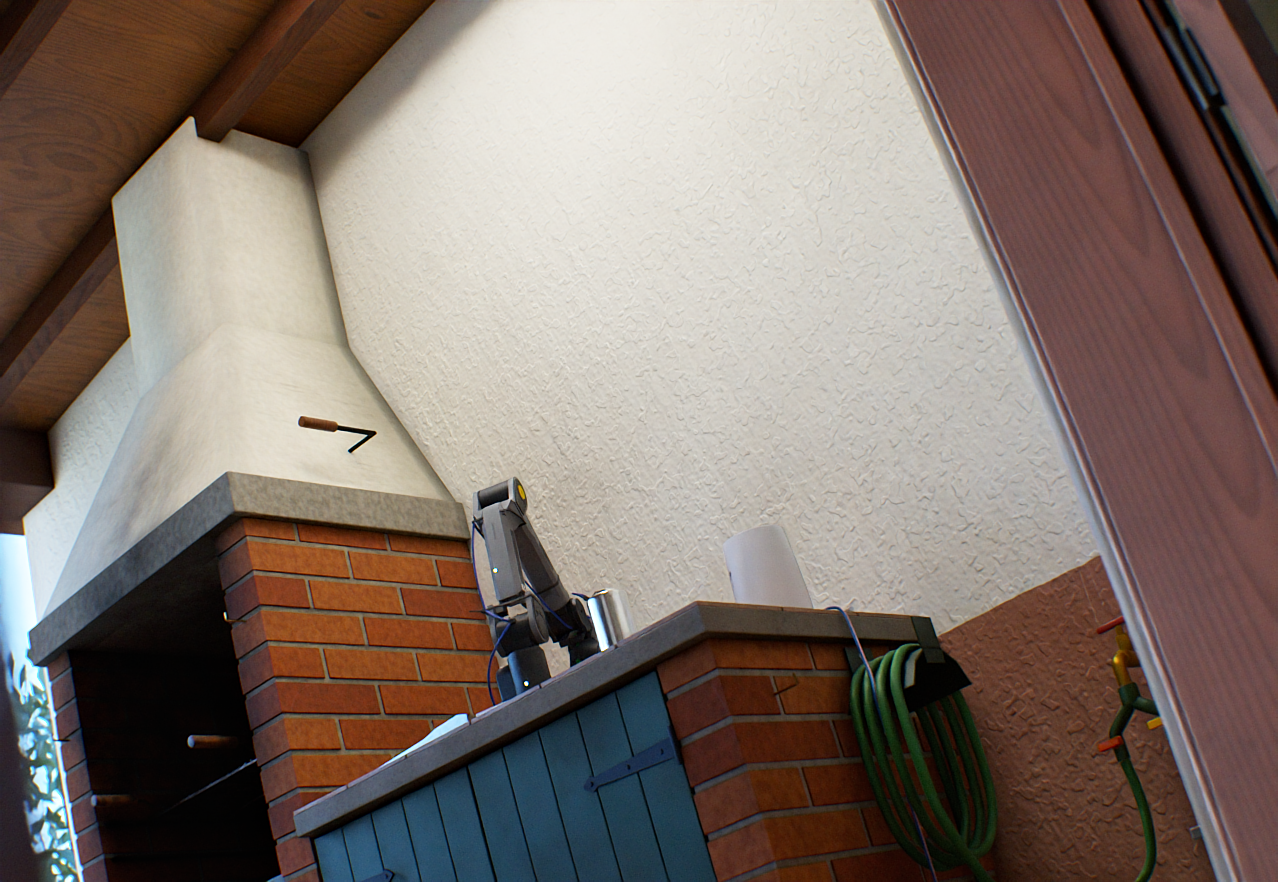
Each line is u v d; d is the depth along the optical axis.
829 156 3.088
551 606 2.983
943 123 1.734
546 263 3.560
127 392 4.658
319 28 3.743
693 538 3.189
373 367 3.907
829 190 3.078
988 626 2.733
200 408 3.517
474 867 2.613
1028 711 2.659
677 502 3.227
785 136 3.165
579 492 3.406
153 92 3.862
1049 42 1.650
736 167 3.238
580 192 3.519
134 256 4.011
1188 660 1.466
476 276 3.705
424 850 2.696
